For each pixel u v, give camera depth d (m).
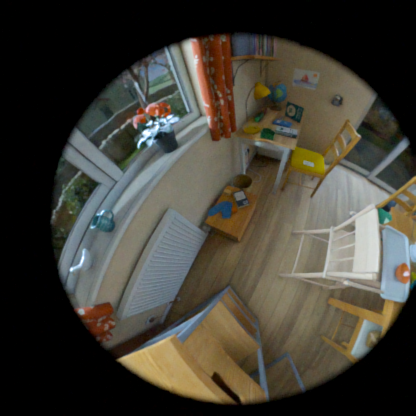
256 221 1.342
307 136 1.404
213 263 1.200
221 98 0.459
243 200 1.082
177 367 0.161
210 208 1.182
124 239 0.434
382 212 0.762
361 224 0.395
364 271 0.299
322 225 1.240
